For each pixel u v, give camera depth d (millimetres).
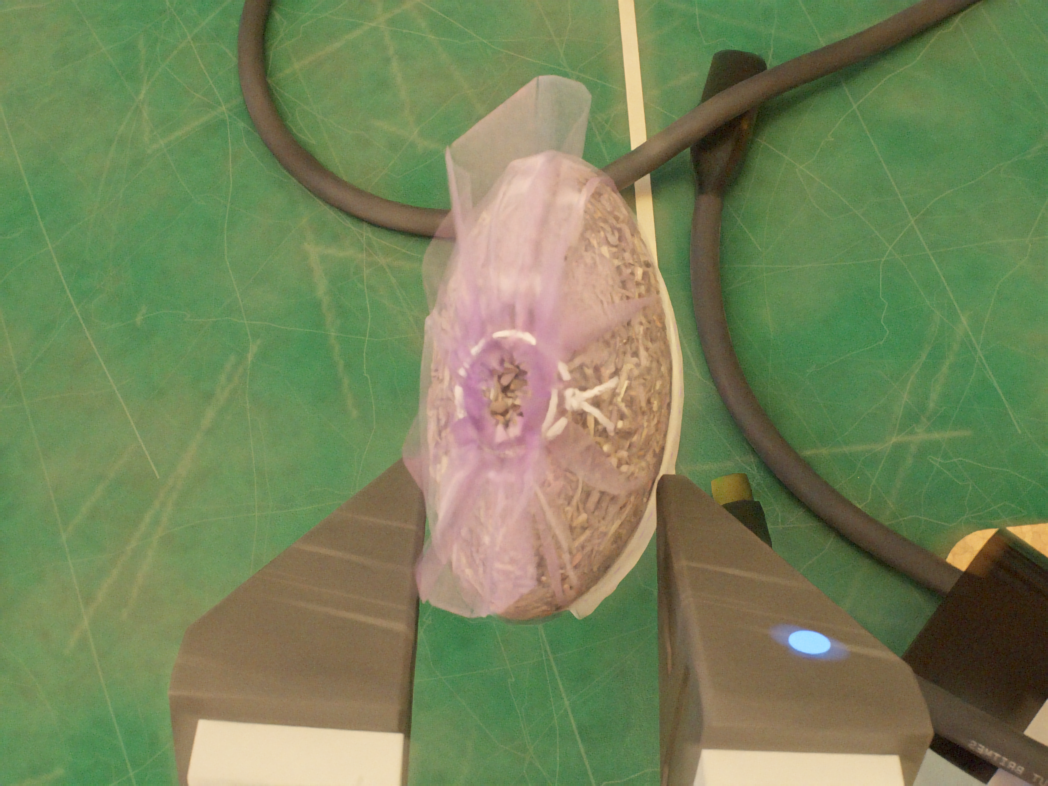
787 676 177
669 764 198
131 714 361
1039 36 404
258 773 163
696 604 191
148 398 395
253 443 386
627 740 344
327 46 433
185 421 391
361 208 402
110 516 383
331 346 394
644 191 400
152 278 410
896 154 395
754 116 394
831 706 172
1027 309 373
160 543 378
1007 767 255
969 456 360
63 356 404
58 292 412
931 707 261
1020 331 371
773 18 417
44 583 378
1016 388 365
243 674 169
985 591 278
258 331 399
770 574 200
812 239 388
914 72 404
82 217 421
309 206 412
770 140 401
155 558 377
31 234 421
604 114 411
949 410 365
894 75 405
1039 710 268
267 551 374
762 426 361
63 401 398
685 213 396
